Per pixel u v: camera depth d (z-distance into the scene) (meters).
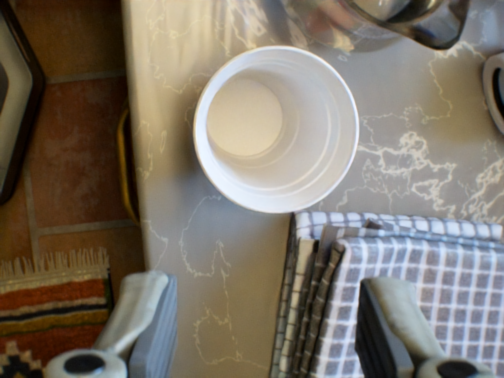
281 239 0.488
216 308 0.488
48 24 1.293
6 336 1.346
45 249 1.345
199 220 0.478
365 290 0.185
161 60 0.462
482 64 0.494
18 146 1.148
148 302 0.171
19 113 1.064
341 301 0.420
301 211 0.477
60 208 1.340
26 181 1.325
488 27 0.492
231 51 0.468
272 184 0.406
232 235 0.483
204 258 0.482
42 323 1.354
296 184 0.397
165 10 0.458
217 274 0.485
